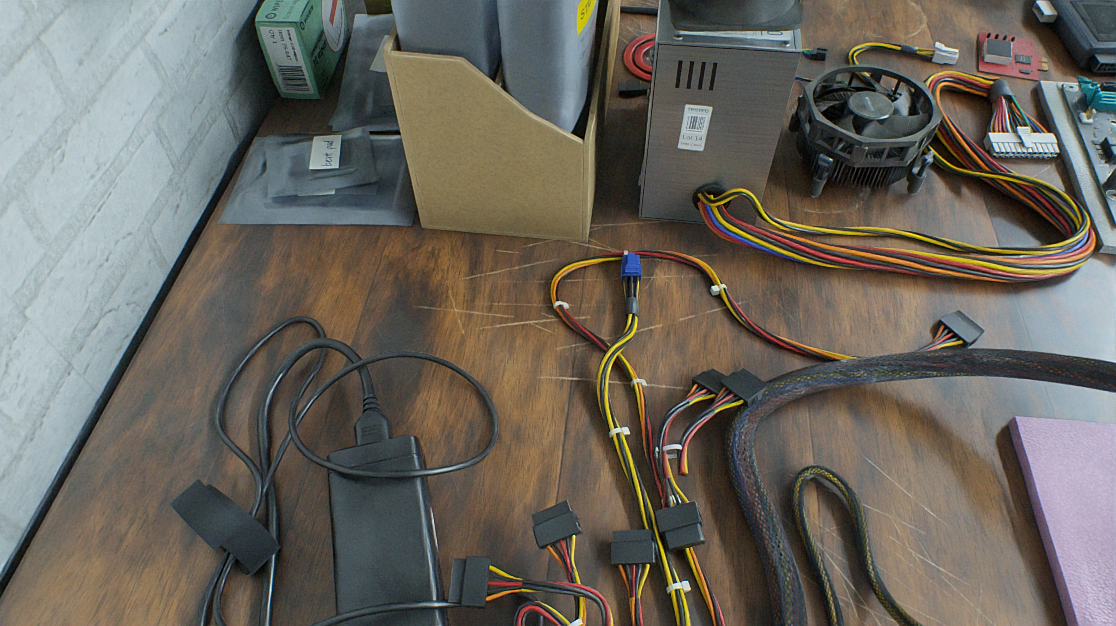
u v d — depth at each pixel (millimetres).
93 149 472
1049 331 503
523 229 556
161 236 548
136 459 456
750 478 424
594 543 420
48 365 449
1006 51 682
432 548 392
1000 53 680
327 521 430
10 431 425
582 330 504
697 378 475
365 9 757
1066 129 614
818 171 565
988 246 550
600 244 557
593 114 506
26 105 417
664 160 526
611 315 517
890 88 666
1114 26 680
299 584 409
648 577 408
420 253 555
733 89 474
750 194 523
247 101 654
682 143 512
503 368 492
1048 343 497
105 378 501
